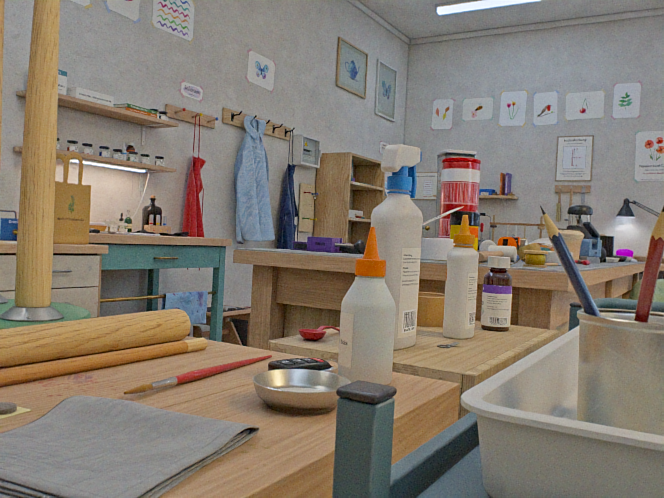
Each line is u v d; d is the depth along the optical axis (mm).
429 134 6166
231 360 656
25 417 426
